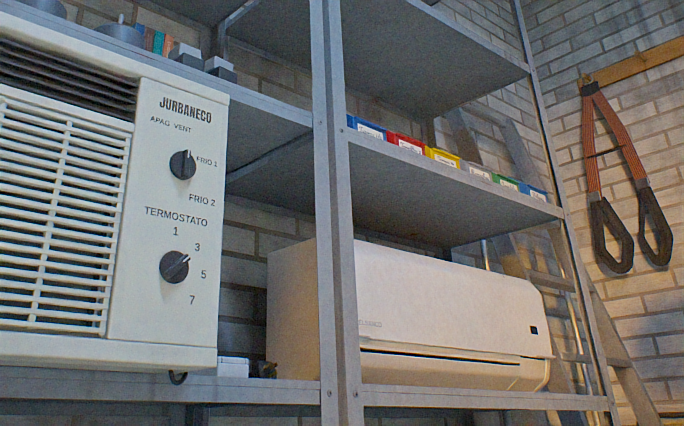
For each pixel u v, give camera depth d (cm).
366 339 119.5
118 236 74.5
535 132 285.3
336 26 134.9
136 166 79.2
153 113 84.0
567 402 136.6
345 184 116.8
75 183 73.2
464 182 144.2
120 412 116.9
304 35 176.2
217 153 88.5
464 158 215.4
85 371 74.0
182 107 87.6
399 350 124.1
